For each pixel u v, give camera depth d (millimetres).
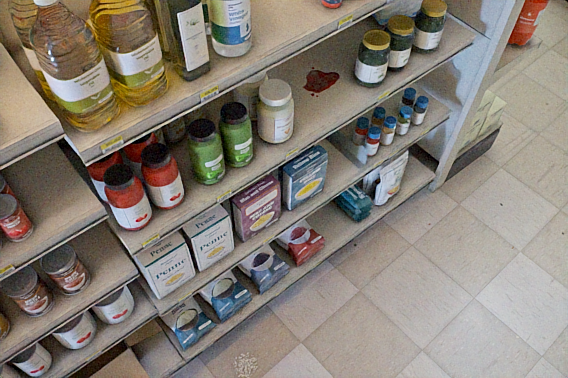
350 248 2093
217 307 1709
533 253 2094
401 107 1814
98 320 1420
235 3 964
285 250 1913
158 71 953
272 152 1327
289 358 1839
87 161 953
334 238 1946
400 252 2087
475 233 2143
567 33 2903
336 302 1961
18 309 1171
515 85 2646
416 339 1885
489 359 1847
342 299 1968
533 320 1932
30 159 1124
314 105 1424
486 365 1835
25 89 923
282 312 1935
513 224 2171
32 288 1085
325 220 1991
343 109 1416
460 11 1700
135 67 906
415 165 2150
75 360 1357
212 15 996
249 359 1831
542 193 2263
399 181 1989
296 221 1629
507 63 1816
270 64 1107
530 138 2444
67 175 1101
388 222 2167
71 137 939
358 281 2011
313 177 1546
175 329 1710
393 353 1855
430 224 2164
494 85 2643
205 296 1778
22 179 1094
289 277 1852
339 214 2007
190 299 1763
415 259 2070
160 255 1300
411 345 1872
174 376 1798
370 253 2082
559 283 2019
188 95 1004
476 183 2289
